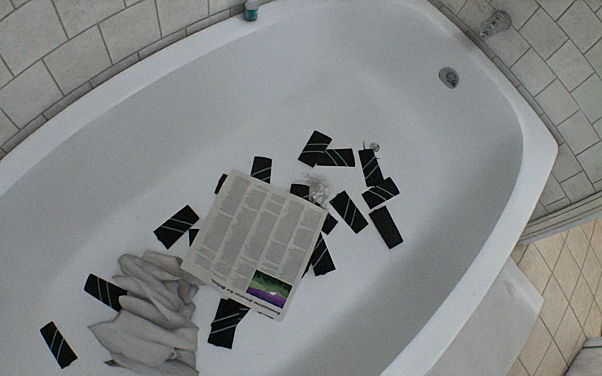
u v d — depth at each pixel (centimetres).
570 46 53.0
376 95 95.4
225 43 58.8
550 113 68.7
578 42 50.4
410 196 86.6
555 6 50.2
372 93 95.5
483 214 64.3
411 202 86.0
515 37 65.2
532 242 106.2
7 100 35.2
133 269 61.0
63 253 61.4
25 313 52.1
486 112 77.6
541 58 62.2
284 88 85.4
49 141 44.6
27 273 53.7
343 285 74.5
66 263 62.1
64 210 56.6
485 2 65.8
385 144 91.0
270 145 84.0
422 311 51.0
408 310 55.2
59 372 50.9
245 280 70.7
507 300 94.7
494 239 54.5
